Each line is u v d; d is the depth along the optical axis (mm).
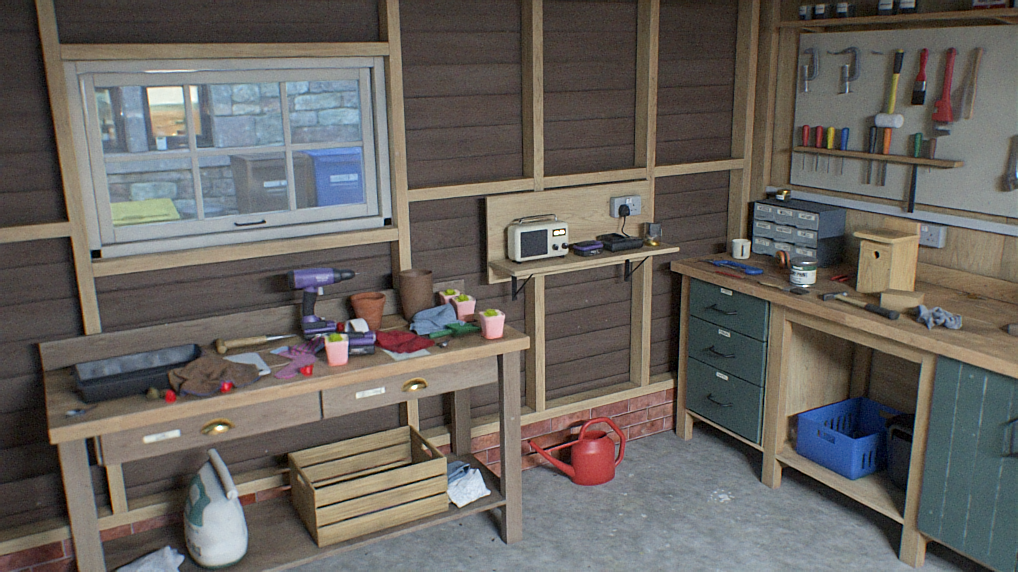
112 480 3044
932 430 2969
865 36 3671
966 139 3339
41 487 3028
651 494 3706
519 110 3637
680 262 4016
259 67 3040
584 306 4039
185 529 2910
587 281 4016
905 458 3293
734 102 4191
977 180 3324
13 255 2831
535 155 3604
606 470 3793
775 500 3639
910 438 3518
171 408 2535
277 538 3043
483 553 3286
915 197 3569
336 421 3533
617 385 4204
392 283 3528
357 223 3347
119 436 2506
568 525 3472
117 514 3079
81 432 2426
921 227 3545
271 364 2870
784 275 3749
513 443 3241
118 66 2822
